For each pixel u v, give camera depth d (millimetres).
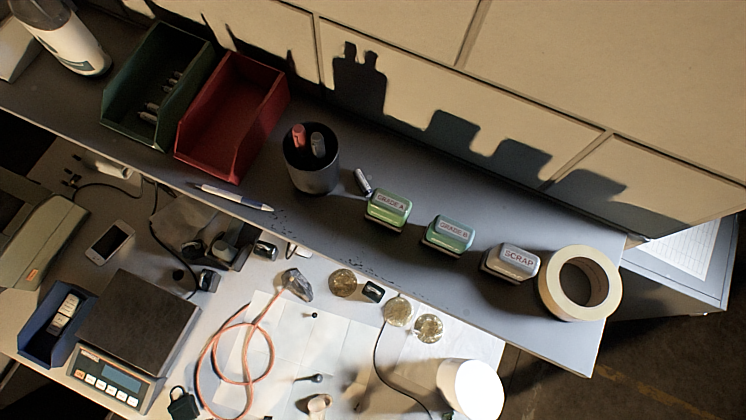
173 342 1001
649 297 1120
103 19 776
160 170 684
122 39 763
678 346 2017
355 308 1134
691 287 1016
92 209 1193
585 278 655
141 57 689
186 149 676
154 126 705
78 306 1103
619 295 600
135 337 1001
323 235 660
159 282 1135
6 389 1393
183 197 1190
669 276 1023
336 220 669
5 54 694
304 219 668
